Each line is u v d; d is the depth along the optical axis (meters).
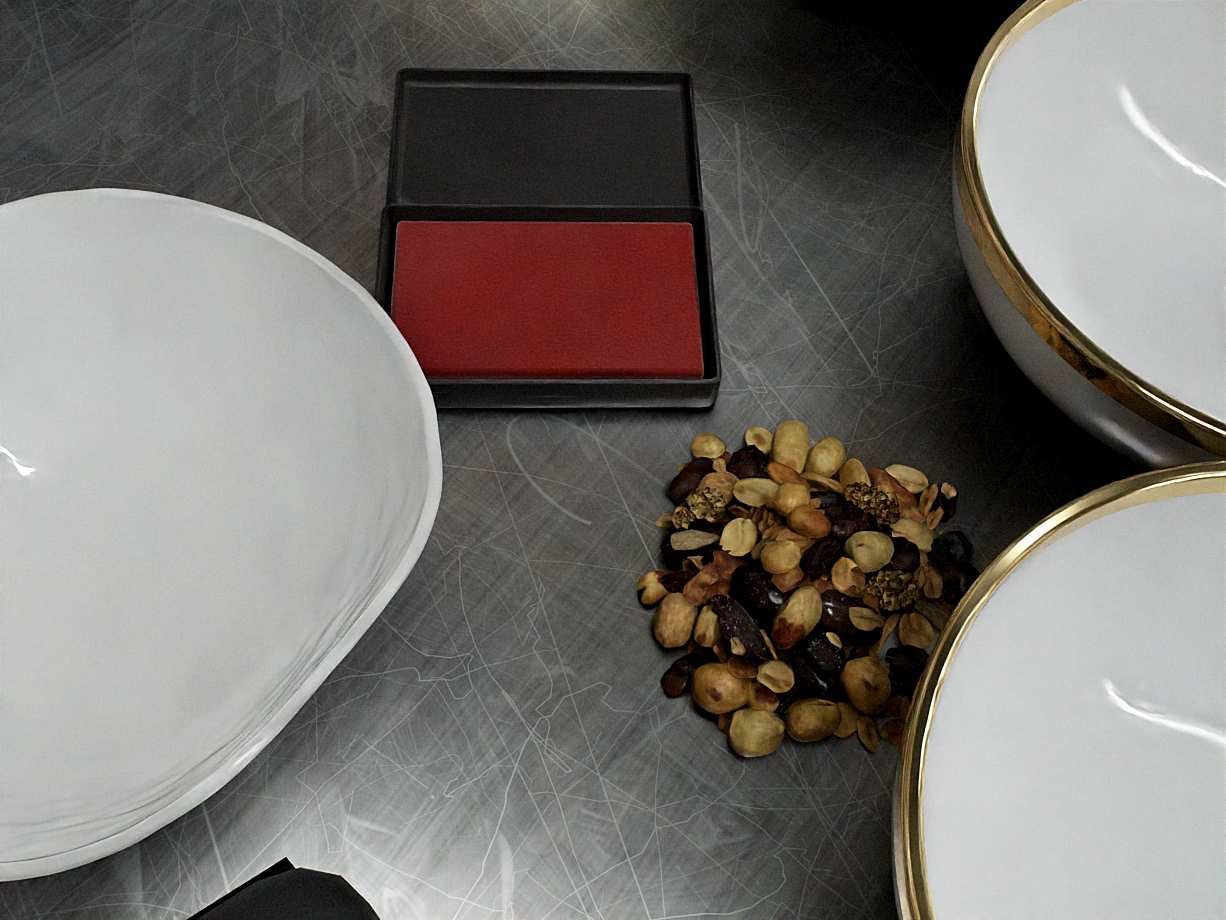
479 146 0.451
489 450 0.393
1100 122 0.437
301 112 0.460
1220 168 0.443
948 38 0.497
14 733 0.332
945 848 0.305
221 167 0.445
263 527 0.368
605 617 0.366
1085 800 0.335
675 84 0.470
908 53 0.491
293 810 0.335
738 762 0.347
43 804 0.306
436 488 0.313
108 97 0.459
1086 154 0.437
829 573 0.360
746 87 0.478
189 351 0.377
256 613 0.355
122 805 0.299
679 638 0.355
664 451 0.396
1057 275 0.423
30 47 0.470
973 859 0.313
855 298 0.430
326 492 0.361
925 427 0.405
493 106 0.461
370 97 0.466
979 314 0.429
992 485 0.395
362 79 0.470
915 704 0.277
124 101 0.459
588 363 0.393
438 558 0.373
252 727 0.301
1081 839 0.330
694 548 0.367
